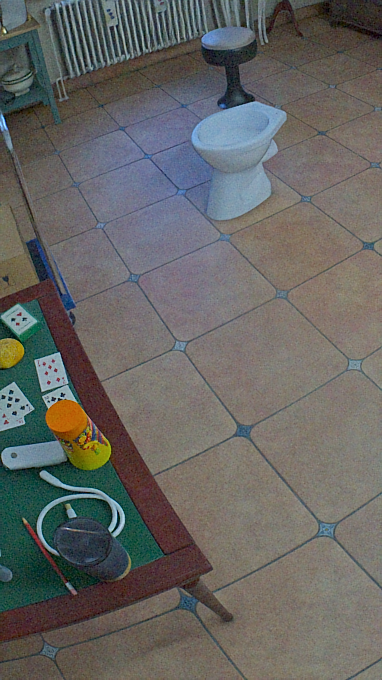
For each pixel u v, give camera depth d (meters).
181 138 3.269
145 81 4.107
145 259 2.347
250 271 2.220
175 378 1.768
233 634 0.929
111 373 1.800
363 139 3.035
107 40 4.050
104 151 3.231
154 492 0.728
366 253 2.231
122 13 3.989
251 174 2.551
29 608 0.514
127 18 4.076
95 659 0.837
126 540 0.646
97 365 1.835
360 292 2.040
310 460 1.430
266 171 2.863
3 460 0.735
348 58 4.082
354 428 1.512
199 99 3.717
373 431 1.490
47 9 3.579
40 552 0.613
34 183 2.991
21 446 0.770
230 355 1.842
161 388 1.731
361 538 1.166
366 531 1.183
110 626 0.944
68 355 1.002
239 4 4.574
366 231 2.354
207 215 2.586
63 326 1.075
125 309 2.086
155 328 1.986
